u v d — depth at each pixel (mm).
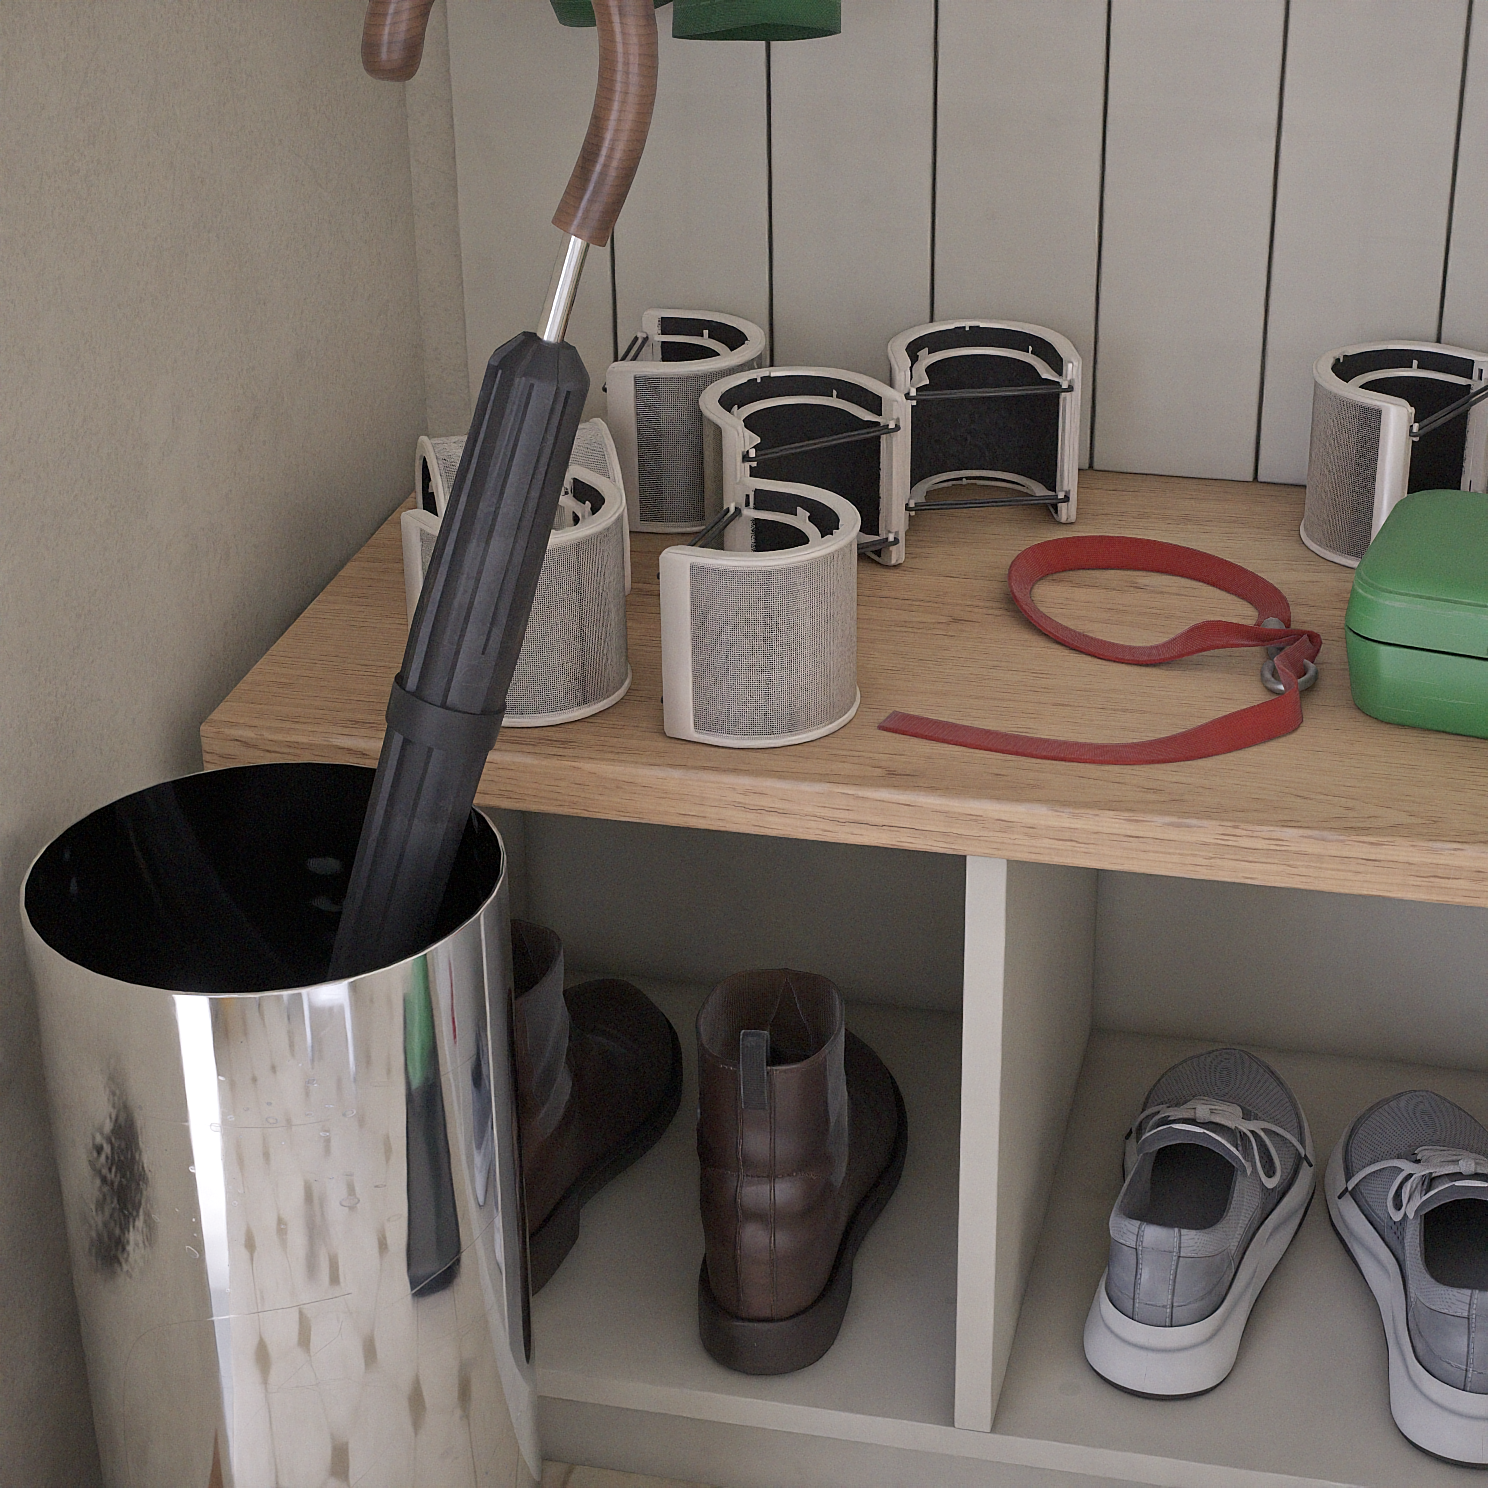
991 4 1560
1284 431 1627
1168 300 1609
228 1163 1165
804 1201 1490
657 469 1574
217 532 1467
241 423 1484
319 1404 1221
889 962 1846
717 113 1622
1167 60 1552
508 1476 1308
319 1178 1173
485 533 1197
